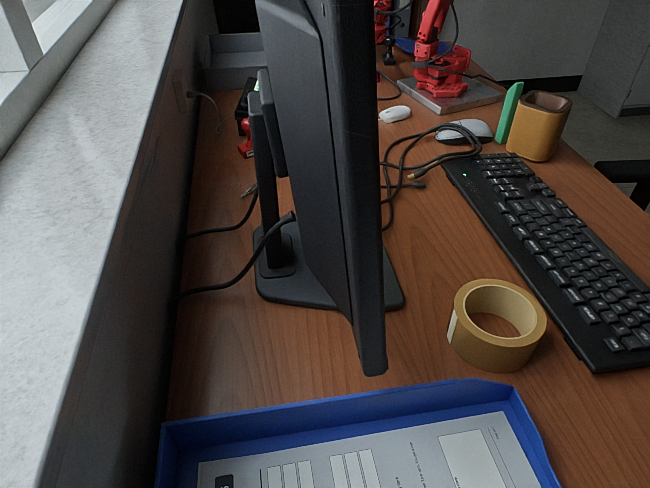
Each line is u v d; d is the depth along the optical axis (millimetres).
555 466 430
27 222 370
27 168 432
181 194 772
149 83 586
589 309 540
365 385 494
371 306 338
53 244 350
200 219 714
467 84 1029
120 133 484
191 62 1078
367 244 297
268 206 539
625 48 2536
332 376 503
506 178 758
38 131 488
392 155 861
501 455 428
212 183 790
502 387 456
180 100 821
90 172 427
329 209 335
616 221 709
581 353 500
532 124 801
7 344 280
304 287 585
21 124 492
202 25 1425
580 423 462
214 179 800
